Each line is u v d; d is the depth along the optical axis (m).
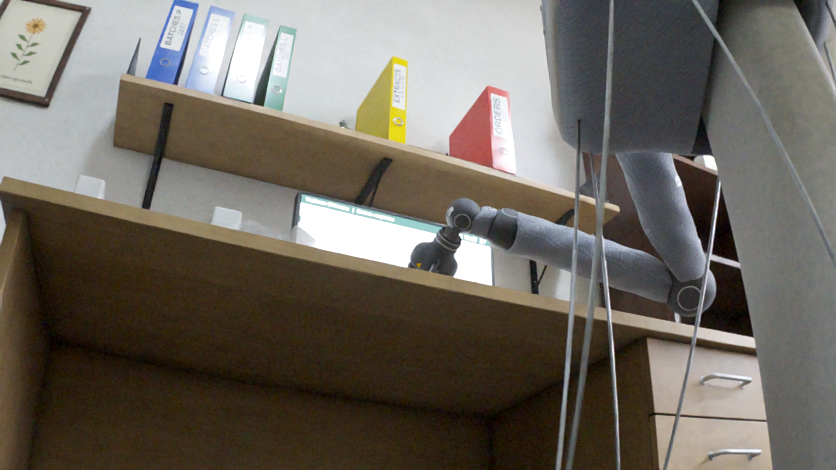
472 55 2.594
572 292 0.801
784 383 0.701
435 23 2.599
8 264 0.868
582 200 2.020
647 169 1.309
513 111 2.536
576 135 1.061
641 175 1.318
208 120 1.715
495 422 1.738
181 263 1.050
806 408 0.629
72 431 1.323
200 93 1.645
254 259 1.033
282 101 1.744
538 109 2.603
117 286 1.132
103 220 0.939
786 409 0.692
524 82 2.646
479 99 2.120
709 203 2.501
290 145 1.810
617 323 1.233
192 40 2.089
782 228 0.703
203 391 1.498
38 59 1.810
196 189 1.857
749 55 0.778
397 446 1.630
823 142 0.667
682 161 2.277
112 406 1.390
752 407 1.319
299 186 1.976
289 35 1.862
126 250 1.017
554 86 1.009
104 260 1.048
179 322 1.260
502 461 1.658
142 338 1.345
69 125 1.773
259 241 1.016
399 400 1.646
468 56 2.582
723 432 1.251
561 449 0.665
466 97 2.466
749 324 2.415
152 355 1.433
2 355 0.899
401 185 1.967
